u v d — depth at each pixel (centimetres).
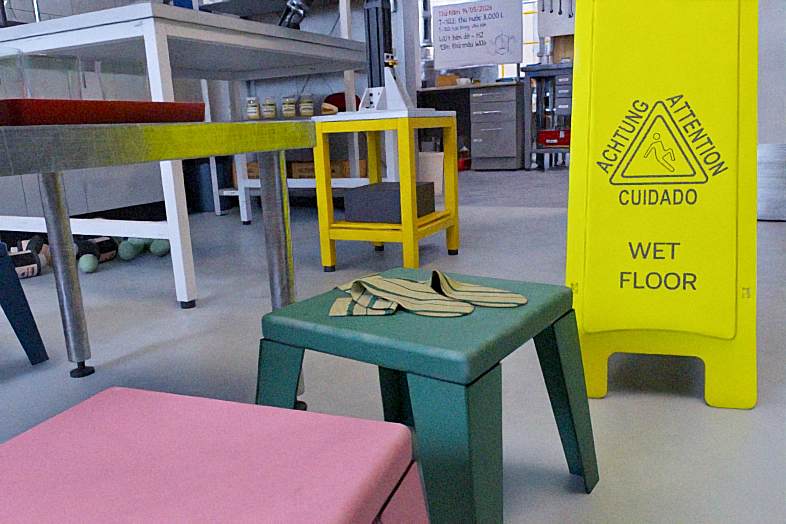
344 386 107.6
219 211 338.1
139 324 148.8
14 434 95.7
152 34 145.7
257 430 39.8
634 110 94.6
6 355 131.5
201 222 316.2
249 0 307.5
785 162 236.6
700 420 90.0
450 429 52.8
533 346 122.3
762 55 234.0
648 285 94.9
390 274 79.8
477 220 281.1
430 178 377.2
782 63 231.0
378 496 34.7
